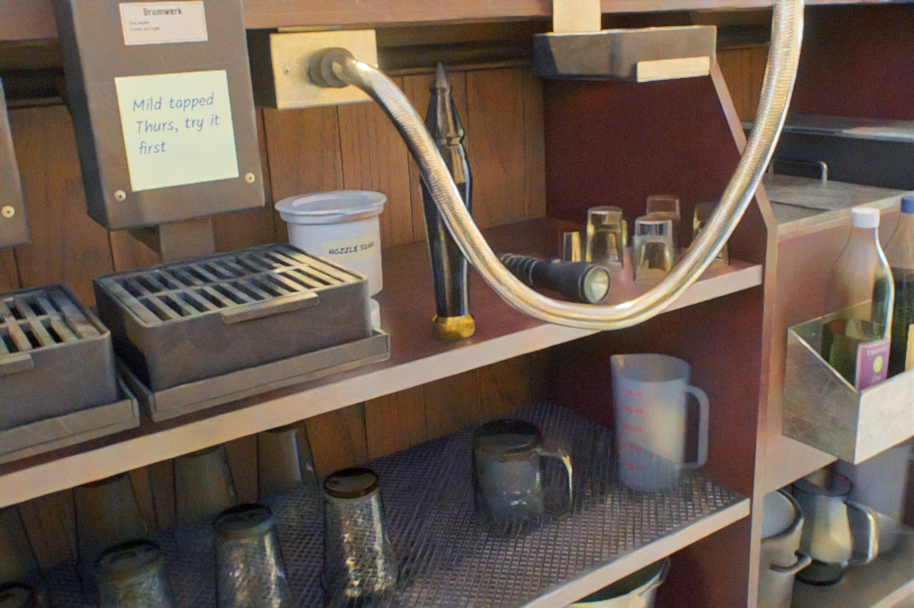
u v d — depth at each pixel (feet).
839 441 3.578
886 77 4.968
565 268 3.153
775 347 3.663
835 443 3.596
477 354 2.814
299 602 3.272
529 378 4.816
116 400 1.654
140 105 1.977
